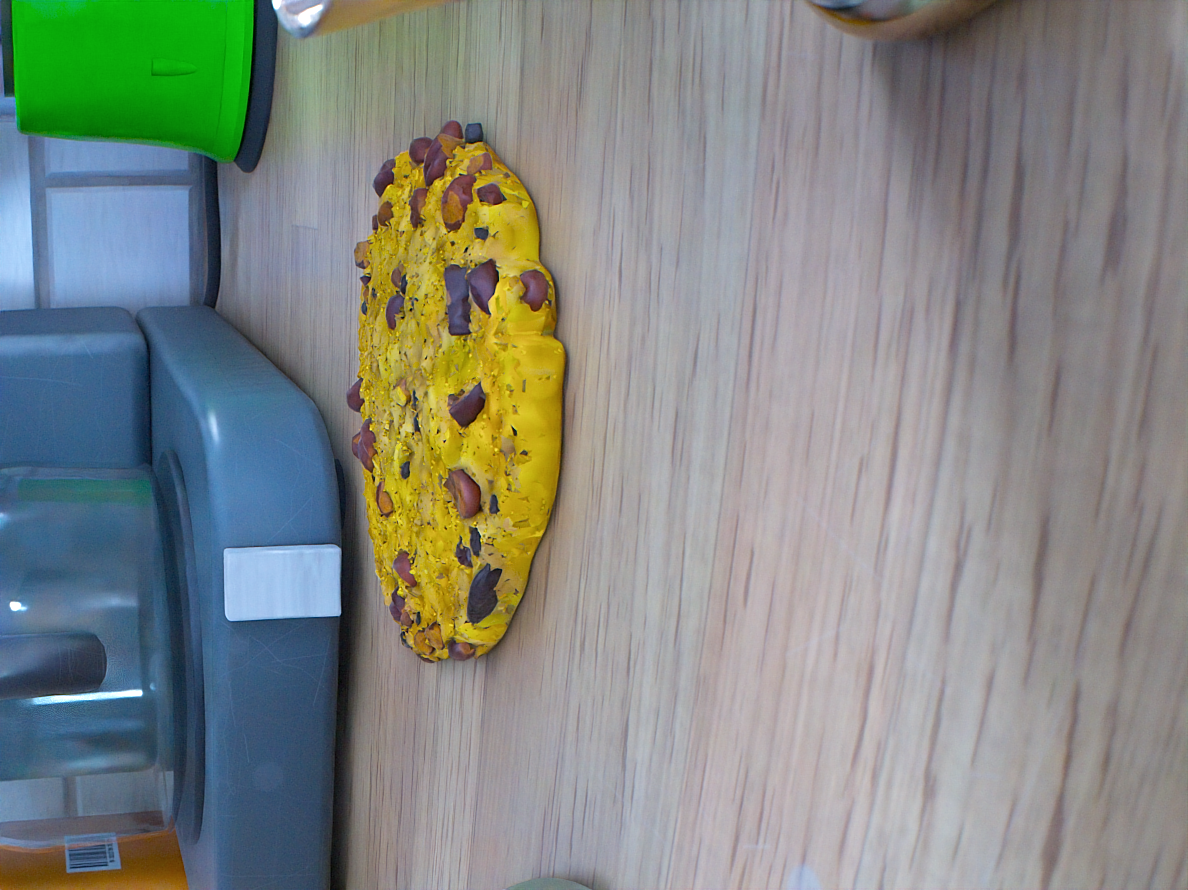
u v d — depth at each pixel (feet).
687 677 0.569
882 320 0.398
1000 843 0.371
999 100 0.325
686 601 0.562
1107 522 0.313
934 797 0.402
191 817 1.370
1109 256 0.296
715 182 0.490
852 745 0.447
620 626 0.633
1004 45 0.317
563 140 0.629
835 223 0.415
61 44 1.308
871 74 0.380
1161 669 0.301
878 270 0.396
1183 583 0.290
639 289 0.570
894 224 0.383
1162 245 0.278
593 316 0.623
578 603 0.683
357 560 1.164
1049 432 0.330
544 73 0.640
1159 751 0.304
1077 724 0.334
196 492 1.201
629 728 0.634
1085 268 0.306
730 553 0.519
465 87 0.760
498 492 0.699
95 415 1.592
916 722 0.408
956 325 0.362
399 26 0.878
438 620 0.821
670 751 0.592
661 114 0.524
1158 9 0.261
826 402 0.438
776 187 0.447
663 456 0.568
